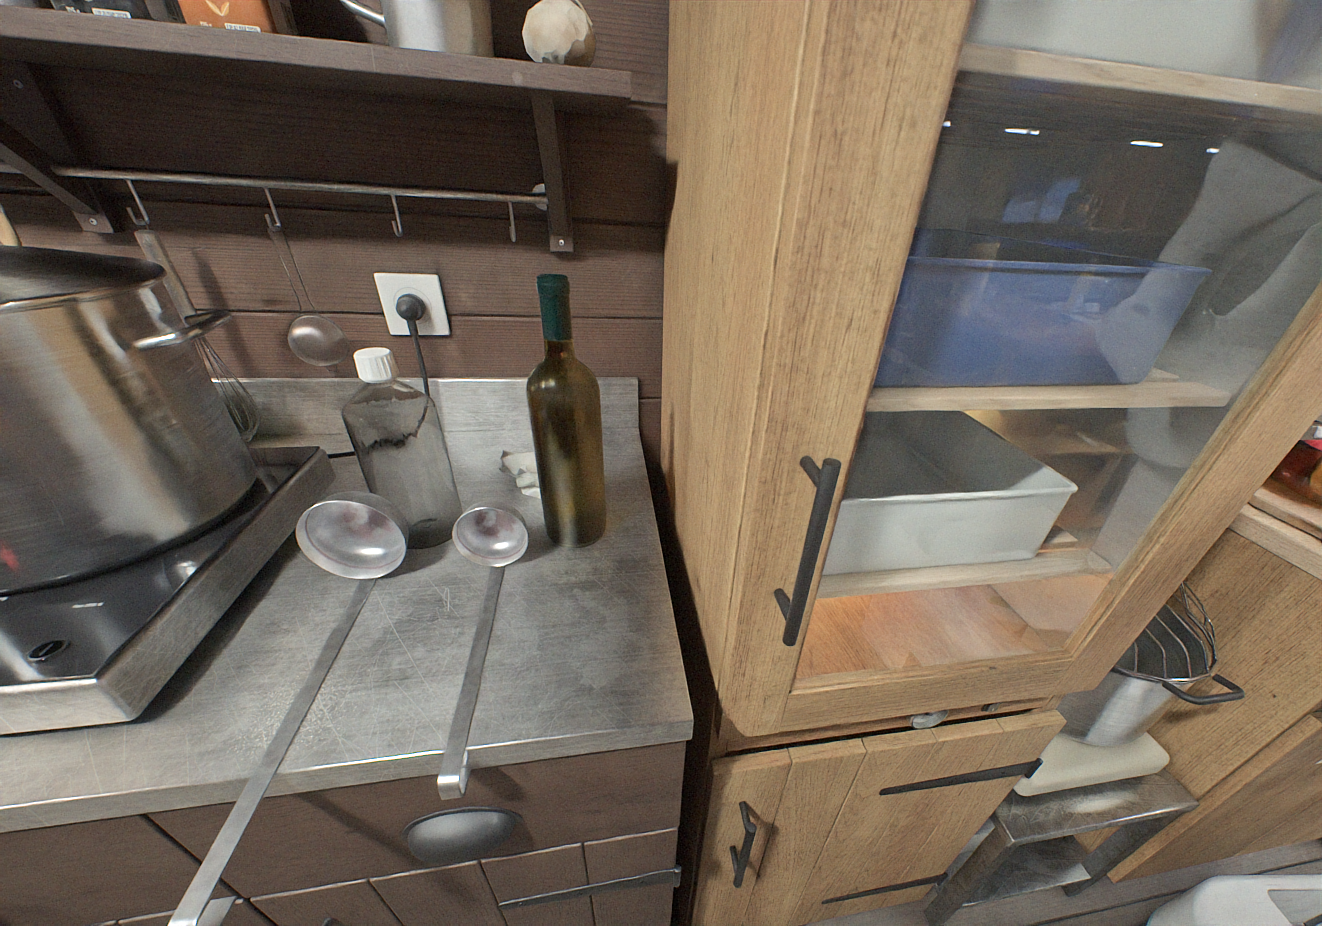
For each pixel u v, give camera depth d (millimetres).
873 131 248
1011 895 1005
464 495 675
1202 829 938
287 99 587
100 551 416
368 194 649
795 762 601
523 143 648
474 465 743
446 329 746
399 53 441
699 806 685
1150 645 877
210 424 479
